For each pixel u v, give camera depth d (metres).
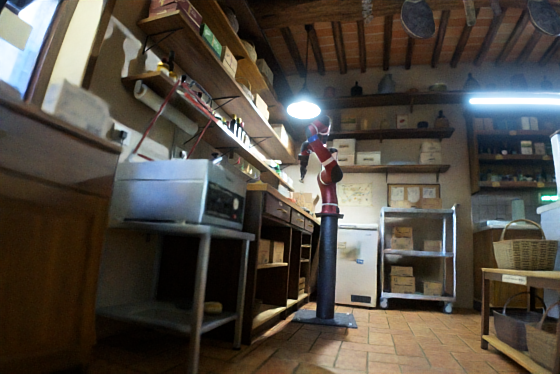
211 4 1.813
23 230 0.722
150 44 1.668
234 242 1.672
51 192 0.804
